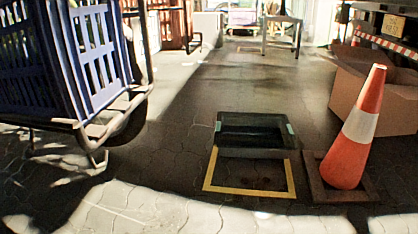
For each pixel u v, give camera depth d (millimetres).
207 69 1897
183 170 801
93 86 352
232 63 2061
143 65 2117
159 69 1955
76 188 703
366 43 2968
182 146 932
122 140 830
